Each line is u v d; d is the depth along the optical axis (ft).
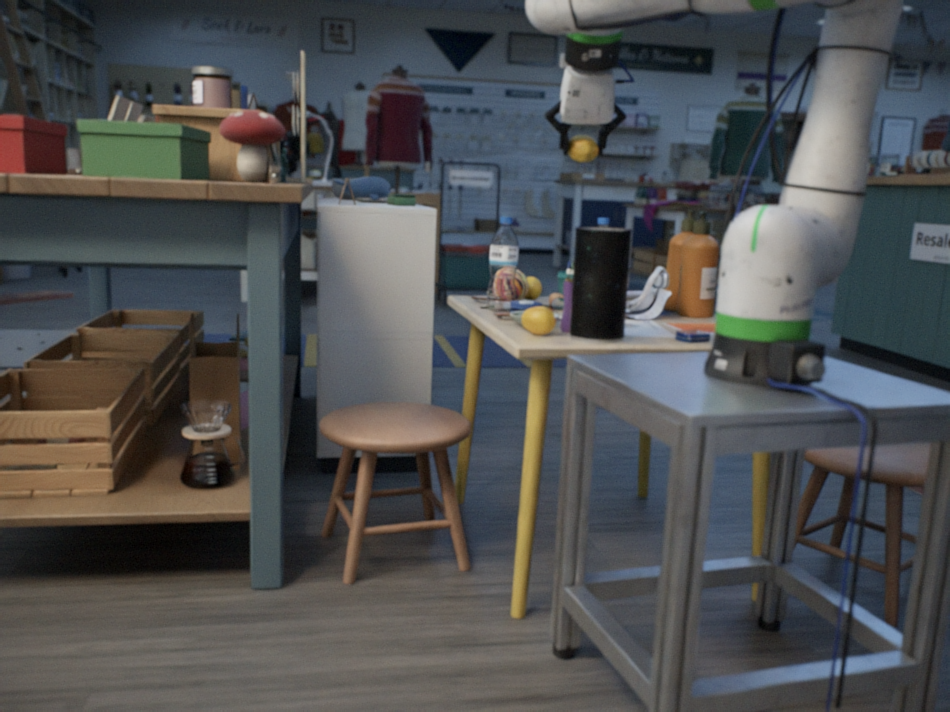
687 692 3.743
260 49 32.952
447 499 5.907
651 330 5.592
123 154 5.040
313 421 9.517
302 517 6.794
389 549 6.264
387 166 27.906
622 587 4.902
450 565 6.039
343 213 7.363
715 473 8.279
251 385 5.296
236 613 5.256
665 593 3.703
